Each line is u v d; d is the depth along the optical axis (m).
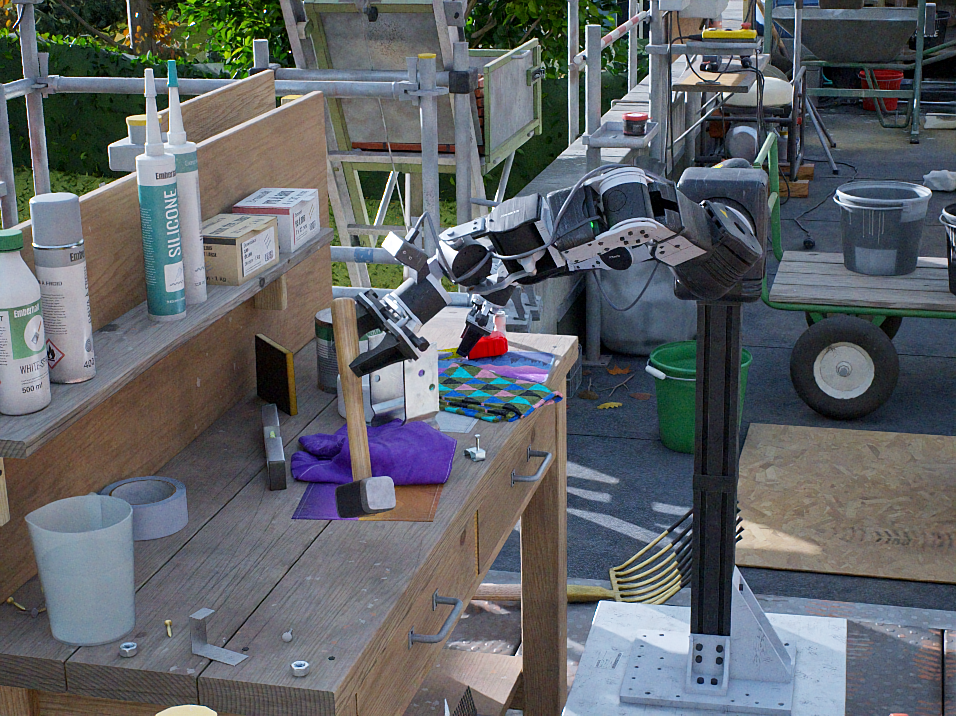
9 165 5.086
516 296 4.580
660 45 6.485
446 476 2.303
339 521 2.194
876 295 4.978
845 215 5.199
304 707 1.778
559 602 3.011
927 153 8.920
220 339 2.565
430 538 2.137
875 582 3.949
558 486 2.942
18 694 1.912
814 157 8.865
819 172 8.490
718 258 2.162
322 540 2.137
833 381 4.985
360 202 5.987
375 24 5.453
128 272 2.248
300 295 2.891
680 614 2.758
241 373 2.654
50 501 2.076
